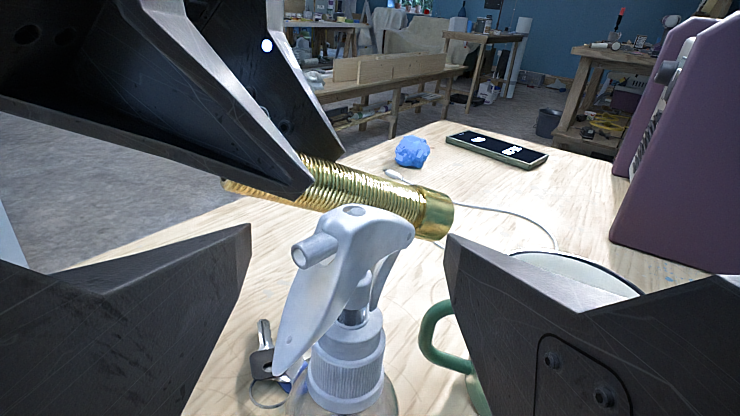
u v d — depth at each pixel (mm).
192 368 80
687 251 394
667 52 530
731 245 373
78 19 97
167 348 70
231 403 225
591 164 664
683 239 392
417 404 236
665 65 499
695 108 348
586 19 6453
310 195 139
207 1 153
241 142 115
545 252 246
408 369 258
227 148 116
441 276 350
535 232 437
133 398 62
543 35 6900
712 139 350
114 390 58
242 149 116
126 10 87
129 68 107
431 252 382
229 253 92
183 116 113
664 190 384
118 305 57
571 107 2916
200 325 82
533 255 246
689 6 5671
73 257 1545
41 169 2191
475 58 6293
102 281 58
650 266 394
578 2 6434
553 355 62
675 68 493
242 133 114
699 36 332
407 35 6383
